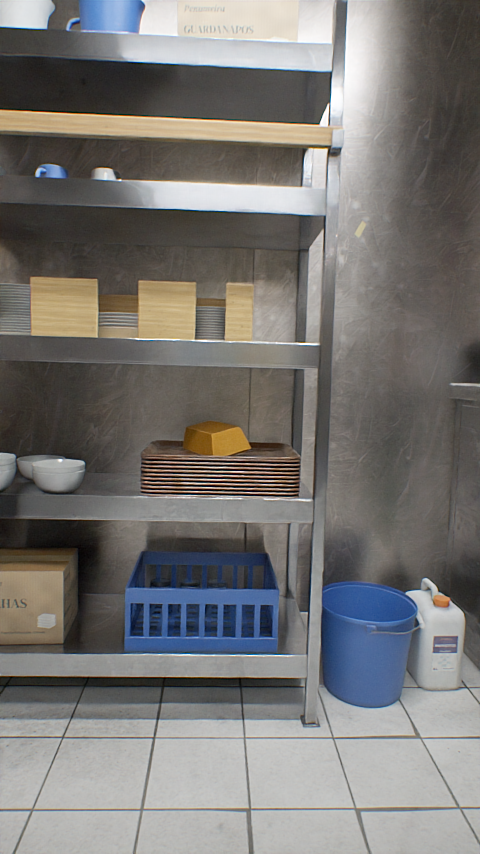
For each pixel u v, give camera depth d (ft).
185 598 4.628
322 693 5.026
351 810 3.677
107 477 5.499
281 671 4.516
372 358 5.743
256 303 5.644
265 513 4.389
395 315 5.709
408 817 3.634
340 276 5.655
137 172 5.477
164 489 4.576
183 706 4.773
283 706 4.814
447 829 3.544
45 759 4.076
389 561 5.950
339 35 4.069
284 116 4.923
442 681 5.092
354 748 4.295
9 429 5.666
